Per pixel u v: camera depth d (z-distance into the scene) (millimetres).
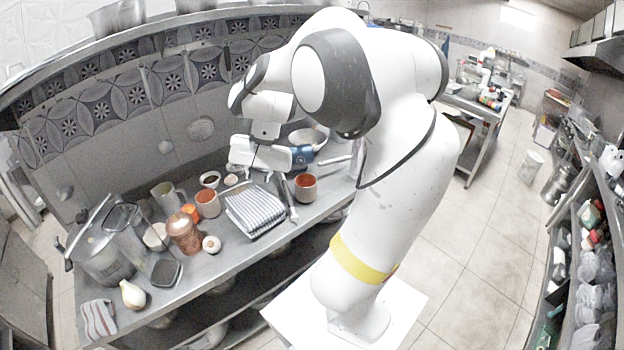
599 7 1147
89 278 489
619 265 348
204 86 813
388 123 215
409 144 204
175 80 719
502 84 2508
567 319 578
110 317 391
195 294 554
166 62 659
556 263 1172
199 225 732
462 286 1317
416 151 199
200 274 585
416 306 618
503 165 2502
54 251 1260
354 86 186
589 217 940
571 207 1244
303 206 818
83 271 502
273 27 869
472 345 968
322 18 257
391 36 204
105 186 678
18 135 316
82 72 447
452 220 1815
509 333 955
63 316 830
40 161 423
